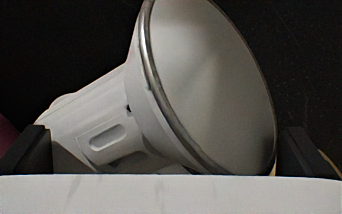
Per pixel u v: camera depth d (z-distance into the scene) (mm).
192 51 149
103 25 298
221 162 137
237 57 172
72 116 168
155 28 138
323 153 302
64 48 314
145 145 155
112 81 161
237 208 90
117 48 304
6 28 318
